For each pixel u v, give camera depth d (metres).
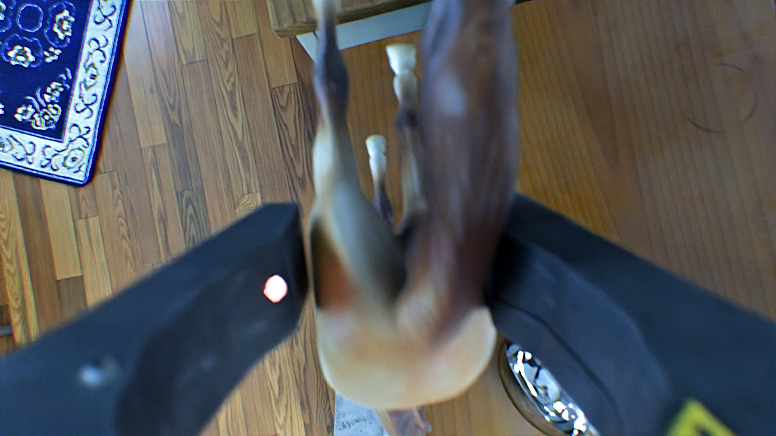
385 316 0.095
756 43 0.340
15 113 1.299
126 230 1.266
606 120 0.352
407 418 0.189
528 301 0.087
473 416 0.362
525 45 0.360
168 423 0.068
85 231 1.280
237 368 0.087
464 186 0.075
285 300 0.097
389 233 0.111
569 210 0.354
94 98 1.270
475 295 0.085
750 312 0.061
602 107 0.352
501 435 0.359
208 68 1.241
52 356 0.061
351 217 0.105
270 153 1.217
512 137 0.078
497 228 0.079
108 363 0.058
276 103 1.216
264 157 1.219
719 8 0.343
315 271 0.105
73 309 1.282
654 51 0.348
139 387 0.060
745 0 0.341
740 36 0.341
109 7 1.267
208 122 1.240
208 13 1.243
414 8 0.407
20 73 1.299
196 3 1.247
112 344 0.063
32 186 1.302
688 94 0.345
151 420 0.062
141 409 0.060
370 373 0.103
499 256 0.091
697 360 0.053
